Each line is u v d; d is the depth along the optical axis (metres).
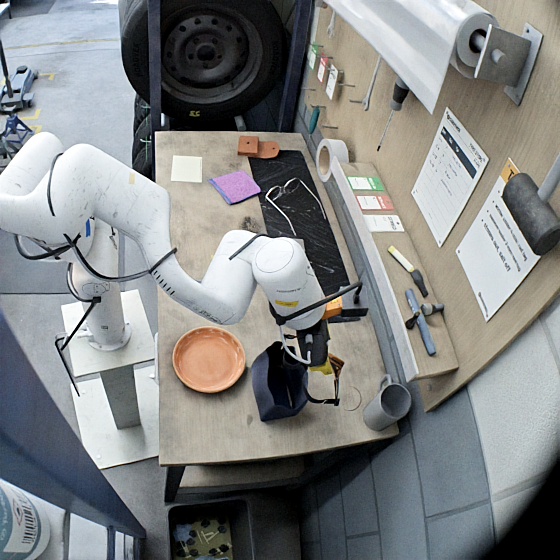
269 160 1.387
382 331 0.903
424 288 0.661
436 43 0.467
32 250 2.272
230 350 0.924
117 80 3.549
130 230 0.587
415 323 0.629
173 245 1.152
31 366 0.153
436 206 0.660
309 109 1.352
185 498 1.394
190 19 1.368
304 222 1.191
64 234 0.558
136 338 1.087
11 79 3.408
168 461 0.762
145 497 1.403
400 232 0.775
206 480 1.261
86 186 0.568
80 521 0.604
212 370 0.891
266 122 2.025
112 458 1.508
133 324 1.116
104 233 0.924
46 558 0.292
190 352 0.925
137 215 0.574
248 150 1.392
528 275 0.408
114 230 0.948
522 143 0.415
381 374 0.853
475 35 0.408
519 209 0.373
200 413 0.832
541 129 0.370
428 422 0.648
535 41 0.343
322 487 1.135
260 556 1.195
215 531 1.172
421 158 0.710
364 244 0.773
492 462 0.425
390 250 0.734
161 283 0.577
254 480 1.246
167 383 0.884
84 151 0.585
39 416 0.158
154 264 0.573
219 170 1.360
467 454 0.498
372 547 0.725
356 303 0.565
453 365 0.562
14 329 1.942
